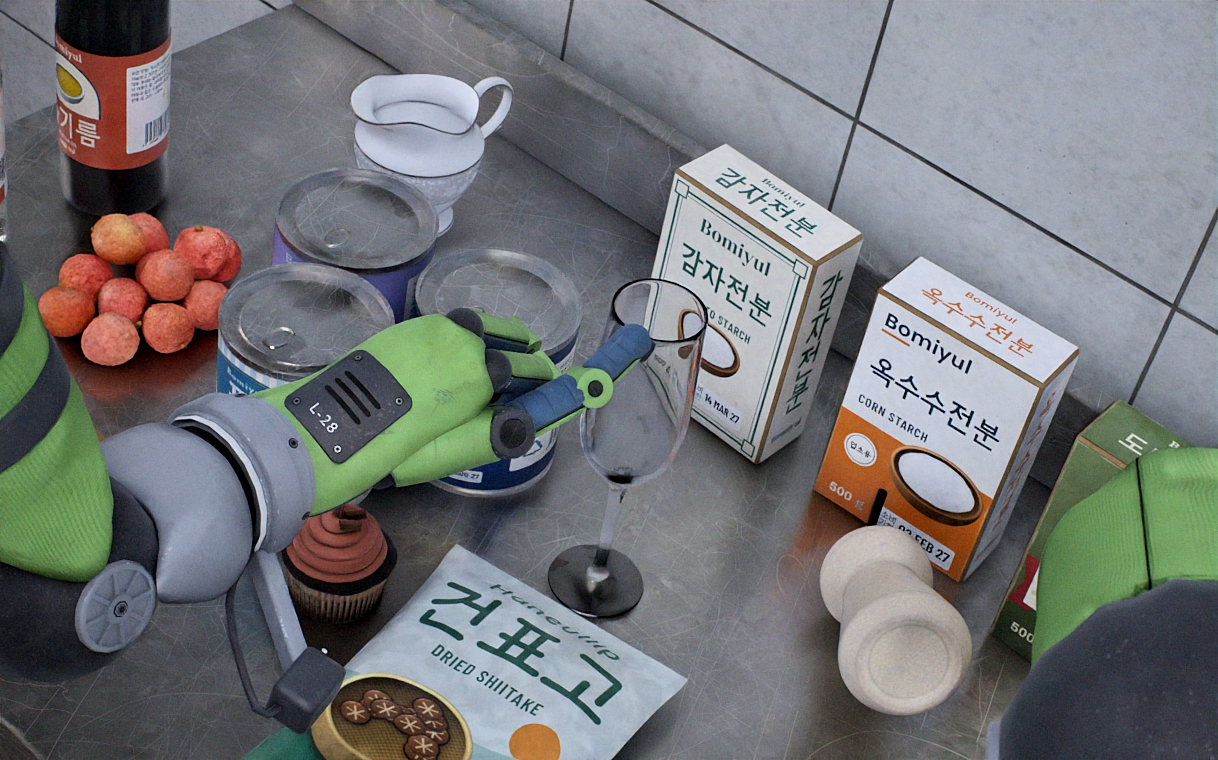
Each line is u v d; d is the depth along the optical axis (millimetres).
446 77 1363
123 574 656
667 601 1169
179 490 689
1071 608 464
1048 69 1203
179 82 1472
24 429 601
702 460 1265
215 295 1256
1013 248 1282
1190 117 1156
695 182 1198
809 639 1166
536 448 1198
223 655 1081
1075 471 1093
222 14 1710
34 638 644
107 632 656
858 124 1318
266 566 726
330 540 1081
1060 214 1246
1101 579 463
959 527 1198
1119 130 1191
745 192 1197
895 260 1351
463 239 1391
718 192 1192
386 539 1118
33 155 1377
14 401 599
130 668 1063
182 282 1238
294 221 1190
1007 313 1153
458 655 1053
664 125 1399
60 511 626
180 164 1399
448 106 1374
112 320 1218
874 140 1315
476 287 1175
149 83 1276
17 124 1400
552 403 797
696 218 1209
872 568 1120
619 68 1435
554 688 1047
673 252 1236
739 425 1263
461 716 1020
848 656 1058
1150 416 1272
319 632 1105
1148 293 1231
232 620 704
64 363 625
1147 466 524
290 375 1084
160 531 679
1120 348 1263
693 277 1233
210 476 692
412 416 756
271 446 715
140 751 1025
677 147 1381
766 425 1246
